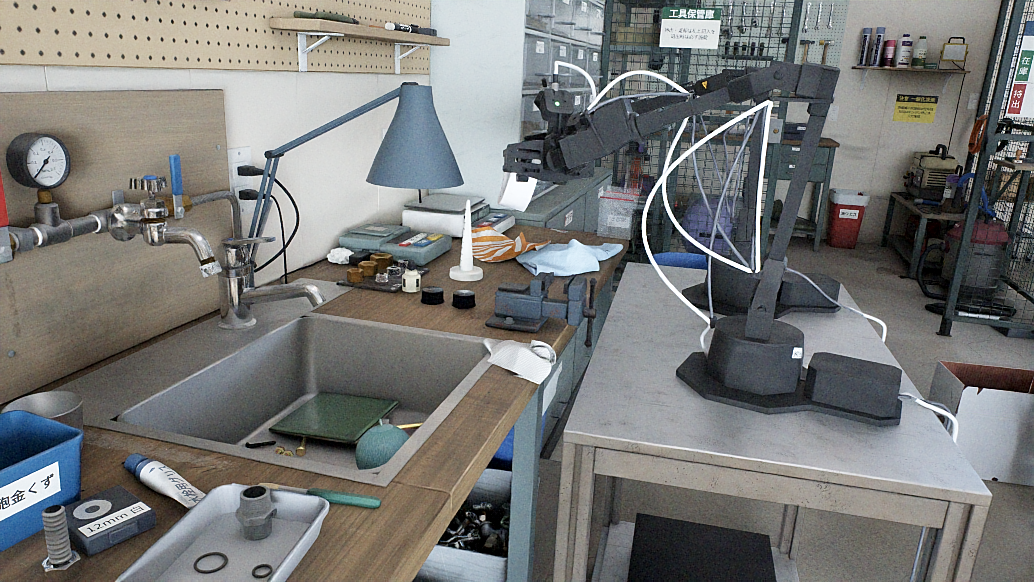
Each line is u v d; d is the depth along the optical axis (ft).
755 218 3.171
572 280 3.969
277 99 4.518
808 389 3.307
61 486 2.165
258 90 4.328
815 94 2.990
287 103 4.625
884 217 20.074
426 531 2.229
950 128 19.076
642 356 3.791
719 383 3.426
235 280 3.705
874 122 19.527
